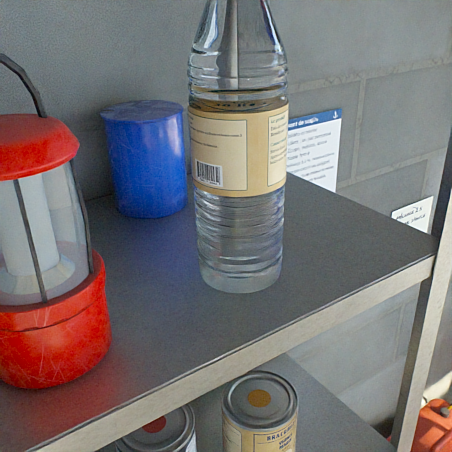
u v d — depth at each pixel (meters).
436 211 0.563
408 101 1.016
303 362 1.166
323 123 0.895
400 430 0.672
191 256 0.547
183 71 0.703
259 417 0.653
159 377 0.385
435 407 1.558
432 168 1.162
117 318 0.452
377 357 1.367
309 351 1.162
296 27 0.785
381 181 1.068
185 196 0.654
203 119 0.407
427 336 0.602
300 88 0.838
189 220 0.625
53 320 0.350
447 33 1.003
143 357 0.405
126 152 0.590
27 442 0.335
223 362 0.406
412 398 0.649
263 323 0.440
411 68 0.981
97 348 0.392
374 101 0.957
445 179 0.542
